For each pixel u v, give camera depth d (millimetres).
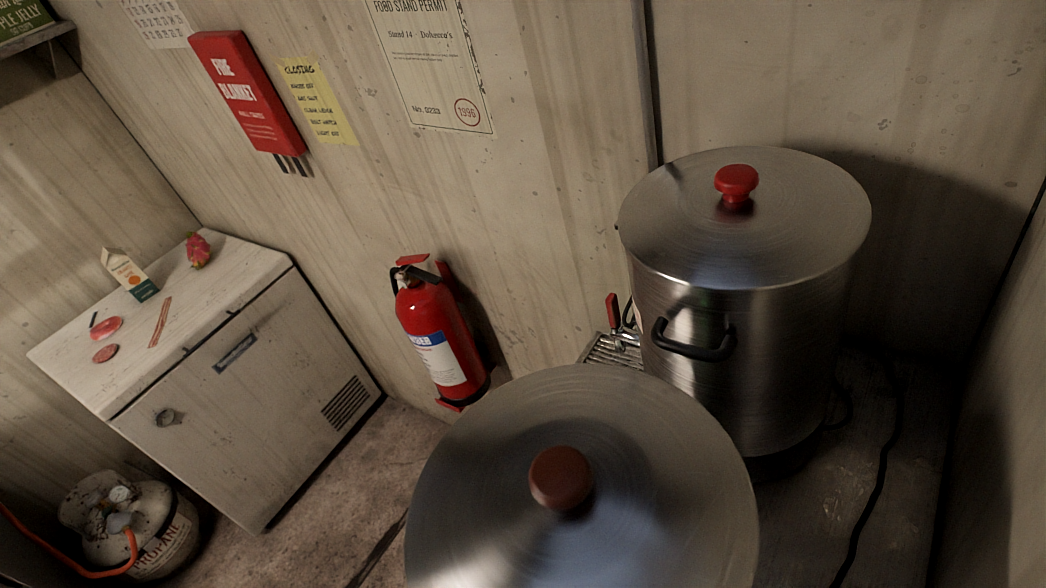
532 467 367
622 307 1120
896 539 652
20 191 1738
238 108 1325
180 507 2008
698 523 350
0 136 1672
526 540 359
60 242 1850
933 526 654
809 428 676
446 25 872
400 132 1120
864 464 722
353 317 1996
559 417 423
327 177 1406
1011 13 515
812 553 661
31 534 1685
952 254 694
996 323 655
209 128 1581
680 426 404
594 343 1168
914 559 634
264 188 1656
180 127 1684
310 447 2137
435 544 380
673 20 681
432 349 1371
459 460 423
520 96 891
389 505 2067
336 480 2200
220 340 1747
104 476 1915
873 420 762
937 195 656
